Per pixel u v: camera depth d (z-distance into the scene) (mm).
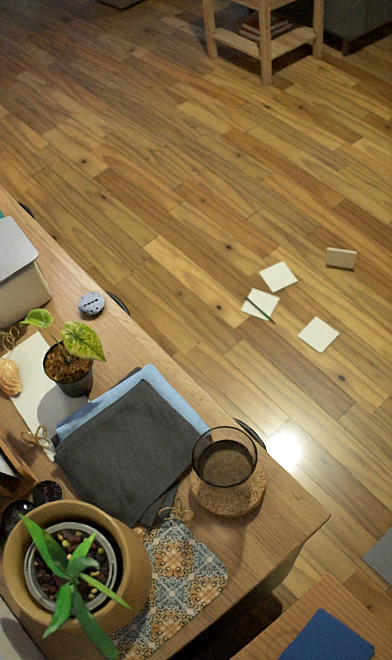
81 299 935
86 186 2337
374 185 2183
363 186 2184
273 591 1439
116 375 866
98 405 811
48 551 573
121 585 576
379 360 1776
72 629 602
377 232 2052
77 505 628
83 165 2414
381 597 1389
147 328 1930
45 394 858
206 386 1794
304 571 1459
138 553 650
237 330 1890
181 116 2528
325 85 2574
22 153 2518
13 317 921
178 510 724
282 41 2553
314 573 1452
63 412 839
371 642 638
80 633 613
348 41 2626
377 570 1429
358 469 1597
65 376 797
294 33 2591
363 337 1826
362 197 2153
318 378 1767
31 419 837
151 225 2177
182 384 846
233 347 1858
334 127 2394
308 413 1709
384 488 1556
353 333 1838
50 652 653
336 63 2678
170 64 2791
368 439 1642
